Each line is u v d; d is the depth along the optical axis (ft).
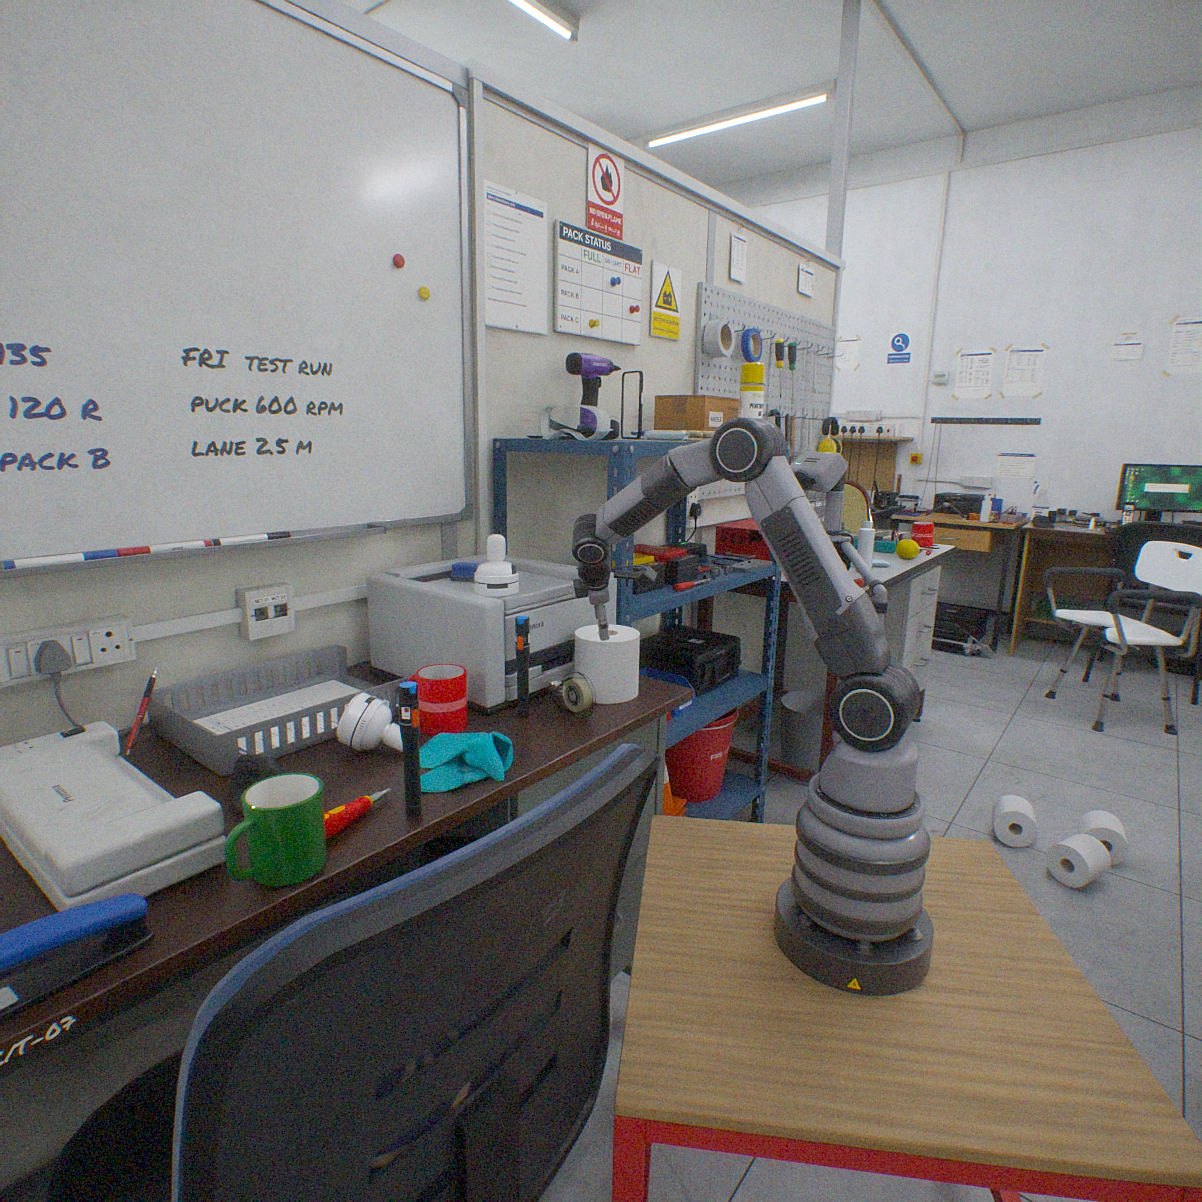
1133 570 11.578
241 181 3.781
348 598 4.659
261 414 4.050
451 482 5.212
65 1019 1.934
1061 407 14.091
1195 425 12.883
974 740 9.774
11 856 2.612
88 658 3.454
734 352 8.133
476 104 4.876
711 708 6.373
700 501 8.105
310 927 1.309
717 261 7.692
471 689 4.042
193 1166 1.334
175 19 3.435
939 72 11.988
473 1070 1.887
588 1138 4.164
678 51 11.499
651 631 7.712
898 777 2.835
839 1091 2.456
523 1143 2.176
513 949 1.815
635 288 6.559
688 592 5.676
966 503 14.663
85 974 2.040
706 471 3.110
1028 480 14.640
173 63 3.457
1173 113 12.392
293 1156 1.515
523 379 5.691
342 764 3.391
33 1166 3.696
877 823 2.827
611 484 4.843
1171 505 12.859
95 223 3.308
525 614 4.110
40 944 1.938
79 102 3.193
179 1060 2.977
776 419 8.978
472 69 4.808
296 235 4.055
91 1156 2.569
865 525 7.680
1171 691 11.812
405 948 1.439
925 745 9.594
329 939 1.279
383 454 4.725
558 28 10.435
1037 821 7.722
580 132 5.697
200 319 3.724
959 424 15.267
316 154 4.076
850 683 2.855
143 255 3.479
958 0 9.984
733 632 9.263
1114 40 10.874
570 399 6.162
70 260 3.254
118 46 3.274
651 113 13.789
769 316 8.676
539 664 4.721
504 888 1.606
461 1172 1.910
